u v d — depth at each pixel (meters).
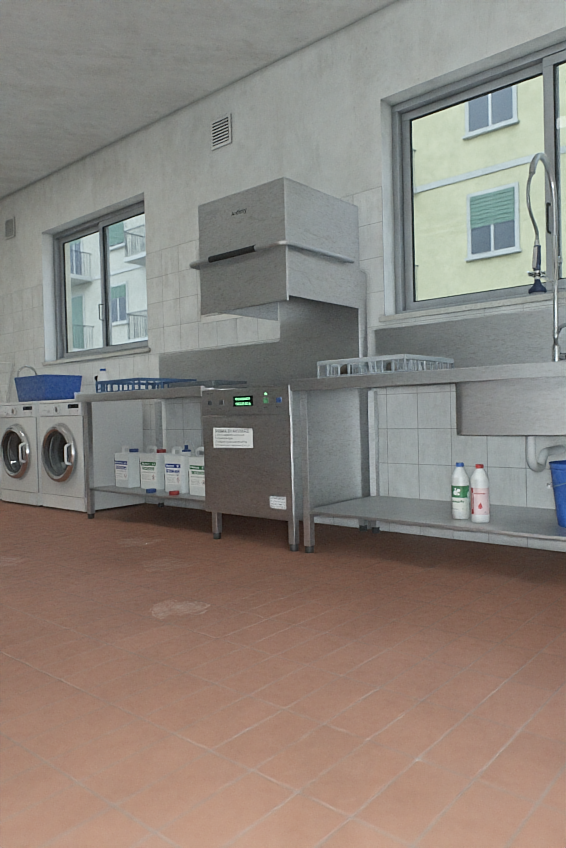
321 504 3.407
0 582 2.801
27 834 1.099
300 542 3.490
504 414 2.637
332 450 3.485
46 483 5.054
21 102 4.631
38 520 4.474
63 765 1.314
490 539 3.343
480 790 1.192
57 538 3.788
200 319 4.728
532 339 3.153
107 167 5.424
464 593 2.455
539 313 3.127
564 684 1.634
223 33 3.854
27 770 1.299
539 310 3.126
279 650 1.917
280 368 4.219
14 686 1.709
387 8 3.638
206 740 1.400
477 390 2.708
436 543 3.373
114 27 3.767
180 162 4.822
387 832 1.080
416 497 3.616
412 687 1.639
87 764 1.316
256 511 3.390
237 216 3.413
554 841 1.047
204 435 3.633
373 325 3.762
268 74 4.229
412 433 3.619
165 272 4.969
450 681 1.669
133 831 1.100
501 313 3.265
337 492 3.518
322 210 3.434
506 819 1.106
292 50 4.055
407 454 3.644
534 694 1.582
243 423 3.430
